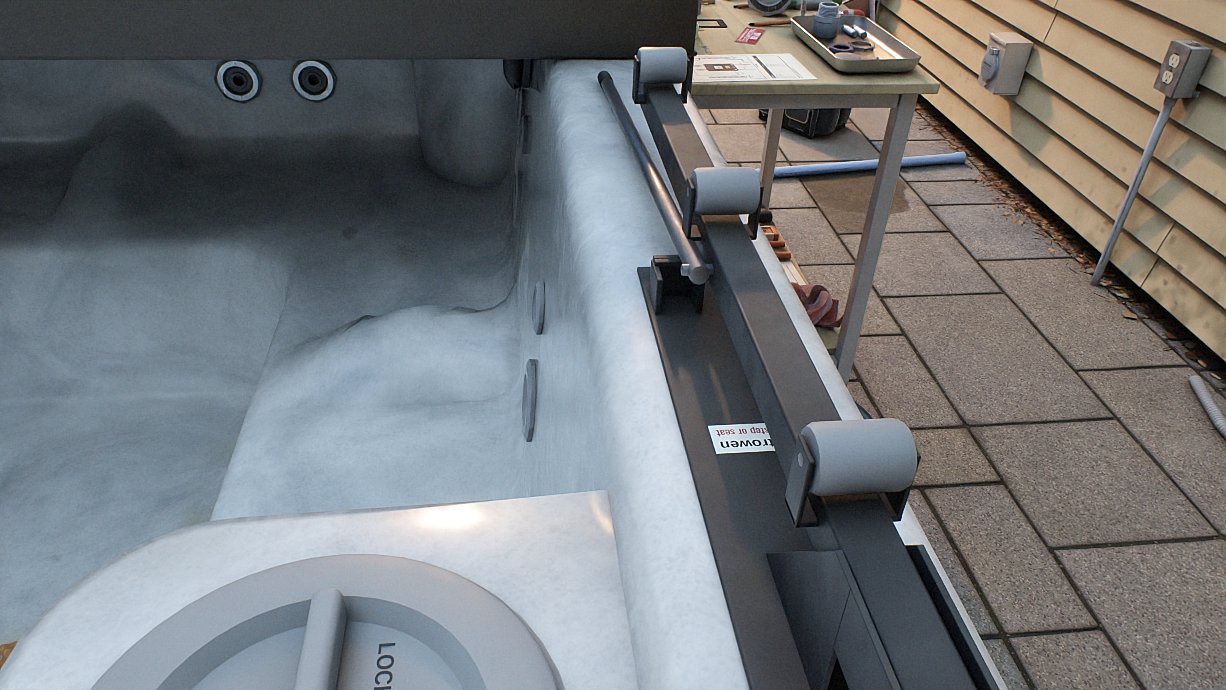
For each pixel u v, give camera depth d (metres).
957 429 1.908
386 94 1.858
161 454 1.589
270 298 1.607
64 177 1.774
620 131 0.819
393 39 0.947
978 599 1.536
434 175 1.841
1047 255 2.563
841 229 2.653
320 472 1.116
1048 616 1.511
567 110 0.868
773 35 1.506
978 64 3.037
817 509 0.343
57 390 1.675
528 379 0.963
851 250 2.547
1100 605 1.534
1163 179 2.211
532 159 1.155
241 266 1.605
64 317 1.615
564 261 0.742
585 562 0.444
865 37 1.482
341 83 1.836
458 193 1.776
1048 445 1.876
